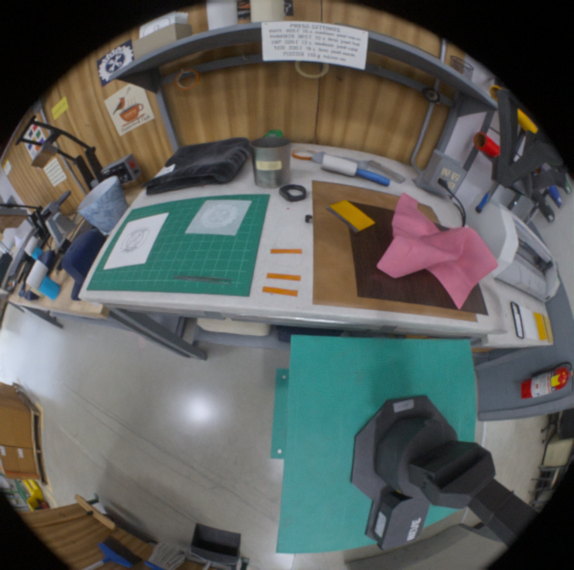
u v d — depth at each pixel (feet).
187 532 2.335
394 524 0.531
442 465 0.454
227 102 1.448
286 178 1.450
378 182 1.540
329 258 1.184
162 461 3.048
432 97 0.784
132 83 0.588
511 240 1.012
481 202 1.253
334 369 1.054
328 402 0.987
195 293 1.104
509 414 1.997
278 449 3.197
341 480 0.812
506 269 1.332
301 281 1.123
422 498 0.575
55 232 1.438
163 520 2.405
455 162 1.134
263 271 1.154
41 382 3.446
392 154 1.881
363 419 0.941
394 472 0.628
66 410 3.232
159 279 1.149
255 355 3.936
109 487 2.550
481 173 1.469
